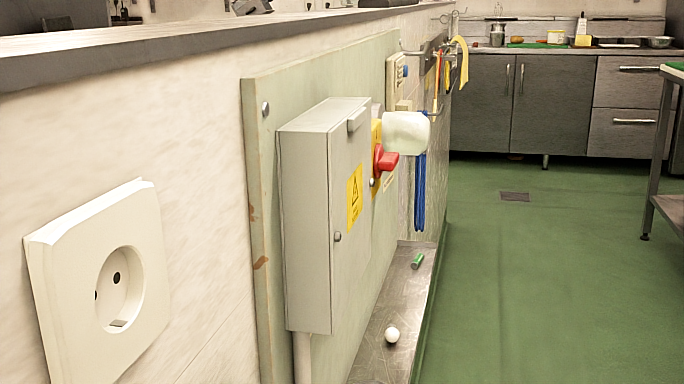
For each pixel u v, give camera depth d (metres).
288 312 0.516
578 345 2.164
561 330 2.263
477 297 2.521
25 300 0.232
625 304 2.446
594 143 4.141
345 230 0.529
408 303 1.004
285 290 0.510
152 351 0.328
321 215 0.480
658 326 2.279
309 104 0.554
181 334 0.360
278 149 0.471
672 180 4.071
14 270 0.225
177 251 0.349
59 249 0.234
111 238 0.267
